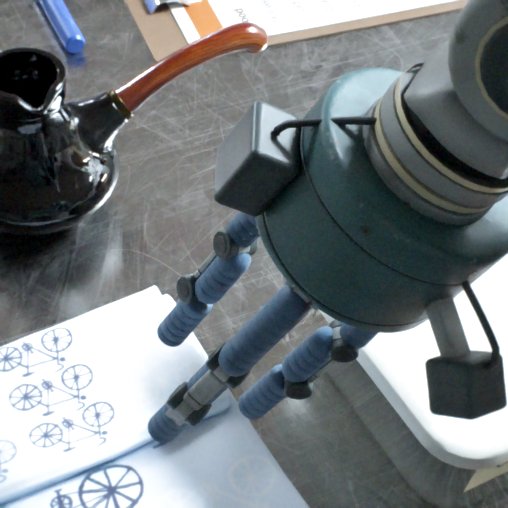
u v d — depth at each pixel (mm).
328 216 479
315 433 746
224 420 735
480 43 420
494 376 494
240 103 948
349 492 719
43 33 991
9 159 791
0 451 705
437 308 500
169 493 700
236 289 820
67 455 707
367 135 484
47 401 733
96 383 743
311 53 996
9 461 700
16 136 784
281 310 517
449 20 1037
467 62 427
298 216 491
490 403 493
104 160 825
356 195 468
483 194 471
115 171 831
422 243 470
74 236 843
